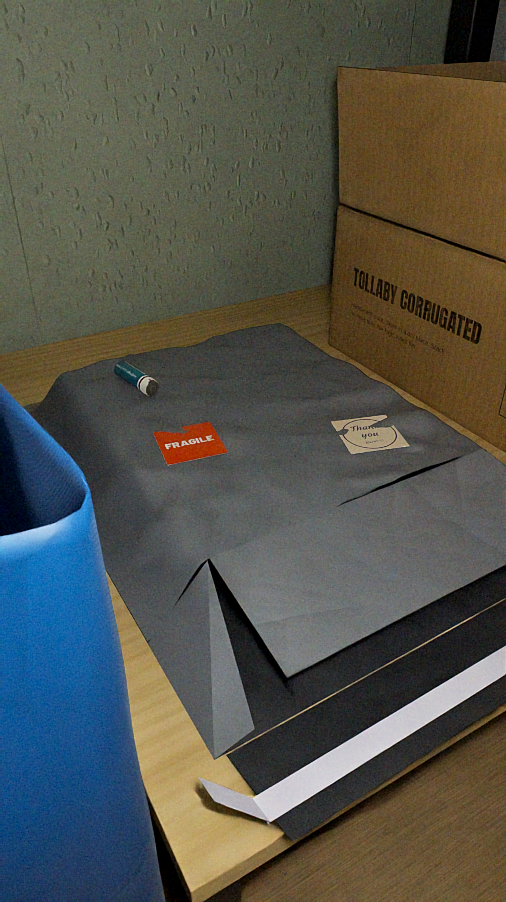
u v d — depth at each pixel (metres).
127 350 0.719
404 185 0.553
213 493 0.427
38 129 0.670
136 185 0.748
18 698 0.156
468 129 0.475
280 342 0.632
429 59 0.860
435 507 0.422
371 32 0.801
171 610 0.381
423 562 0.387
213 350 0.613
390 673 0.363
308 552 0.385
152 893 0.234
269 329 0.651
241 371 0.581
